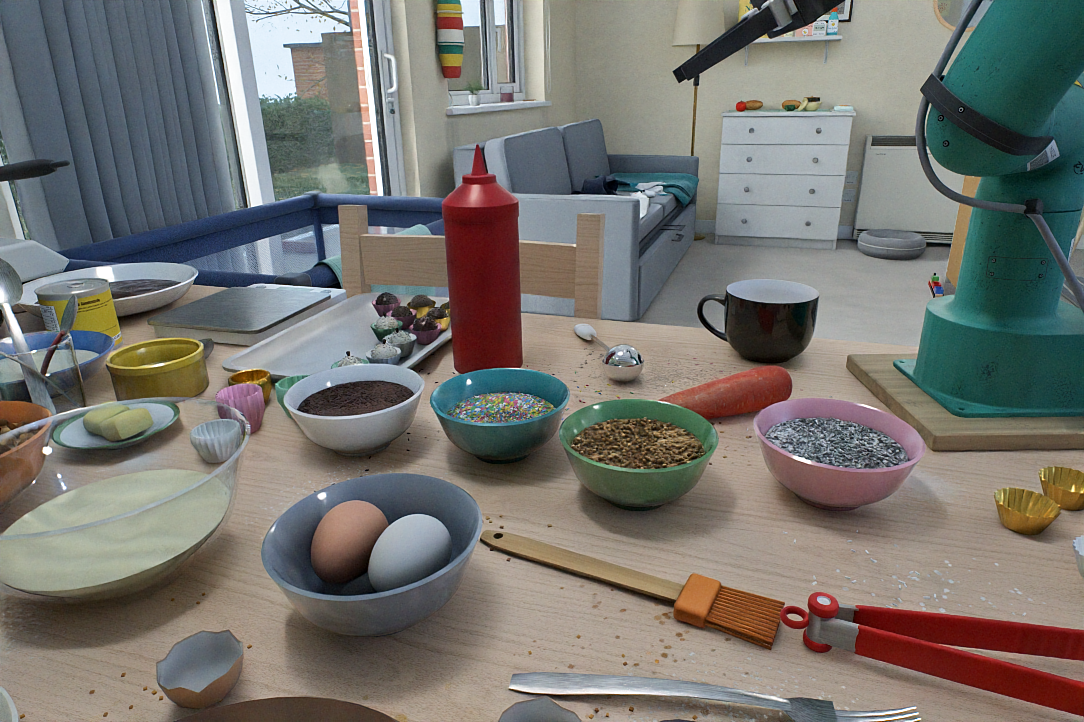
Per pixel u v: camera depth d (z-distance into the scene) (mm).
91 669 390
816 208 4575
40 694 374
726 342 860
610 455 523
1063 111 529
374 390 641
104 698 371
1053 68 471
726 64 4834
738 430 643
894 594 435
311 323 904
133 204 1718
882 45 4512
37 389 651
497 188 720
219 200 1976
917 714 341
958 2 4298
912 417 631
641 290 3169
